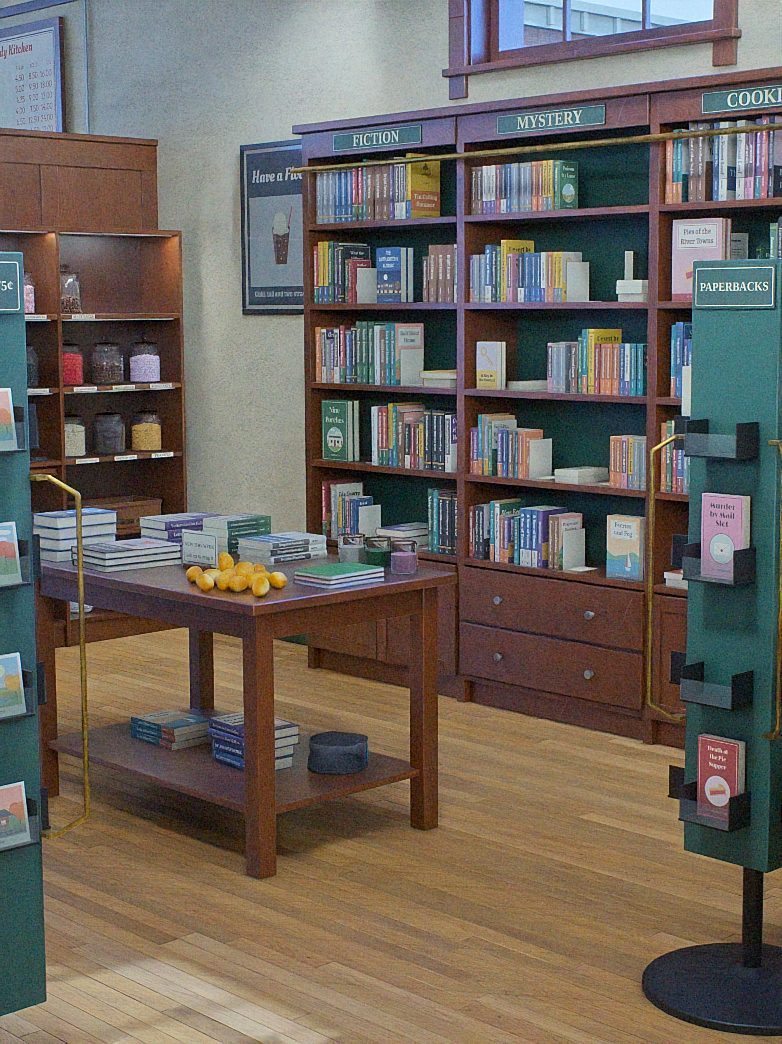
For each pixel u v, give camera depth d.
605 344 5.962
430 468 6.636
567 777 5.545
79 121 8.639
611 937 4.141
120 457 7.824
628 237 6.184
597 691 6.074
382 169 6.699
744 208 5.567
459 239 6.390
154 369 7.990
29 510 2.864
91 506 7.765
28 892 2.927
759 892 3.769
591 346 6.005
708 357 3.613
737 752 3.613
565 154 6.361
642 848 4.817
